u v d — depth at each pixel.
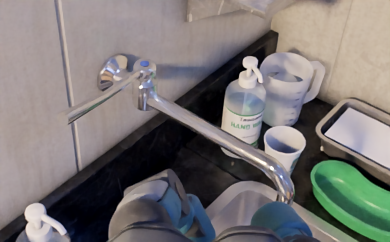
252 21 1.072
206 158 1.022
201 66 0.997
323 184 0.981
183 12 0.872
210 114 1.064
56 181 0.817
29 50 0.657
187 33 0.910
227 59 1.064
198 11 0.858
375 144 1.003
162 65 0.895
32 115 0.712
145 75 0.736
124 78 0.716
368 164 0.959
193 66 0.974
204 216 0.279
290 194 0.676
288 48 1.148
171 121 0.957
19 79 0.666
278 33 1.141
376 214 0.938
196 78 1.003
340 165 0.974
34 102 0.704
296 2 1.079
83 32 0.715
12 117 0.686
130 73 0.725
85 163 0.853
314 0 1.051
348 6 1.011
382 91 1.055
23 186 0.764
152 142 0.939
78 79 0.750
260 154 0.679
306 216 0.927
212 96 1.035
